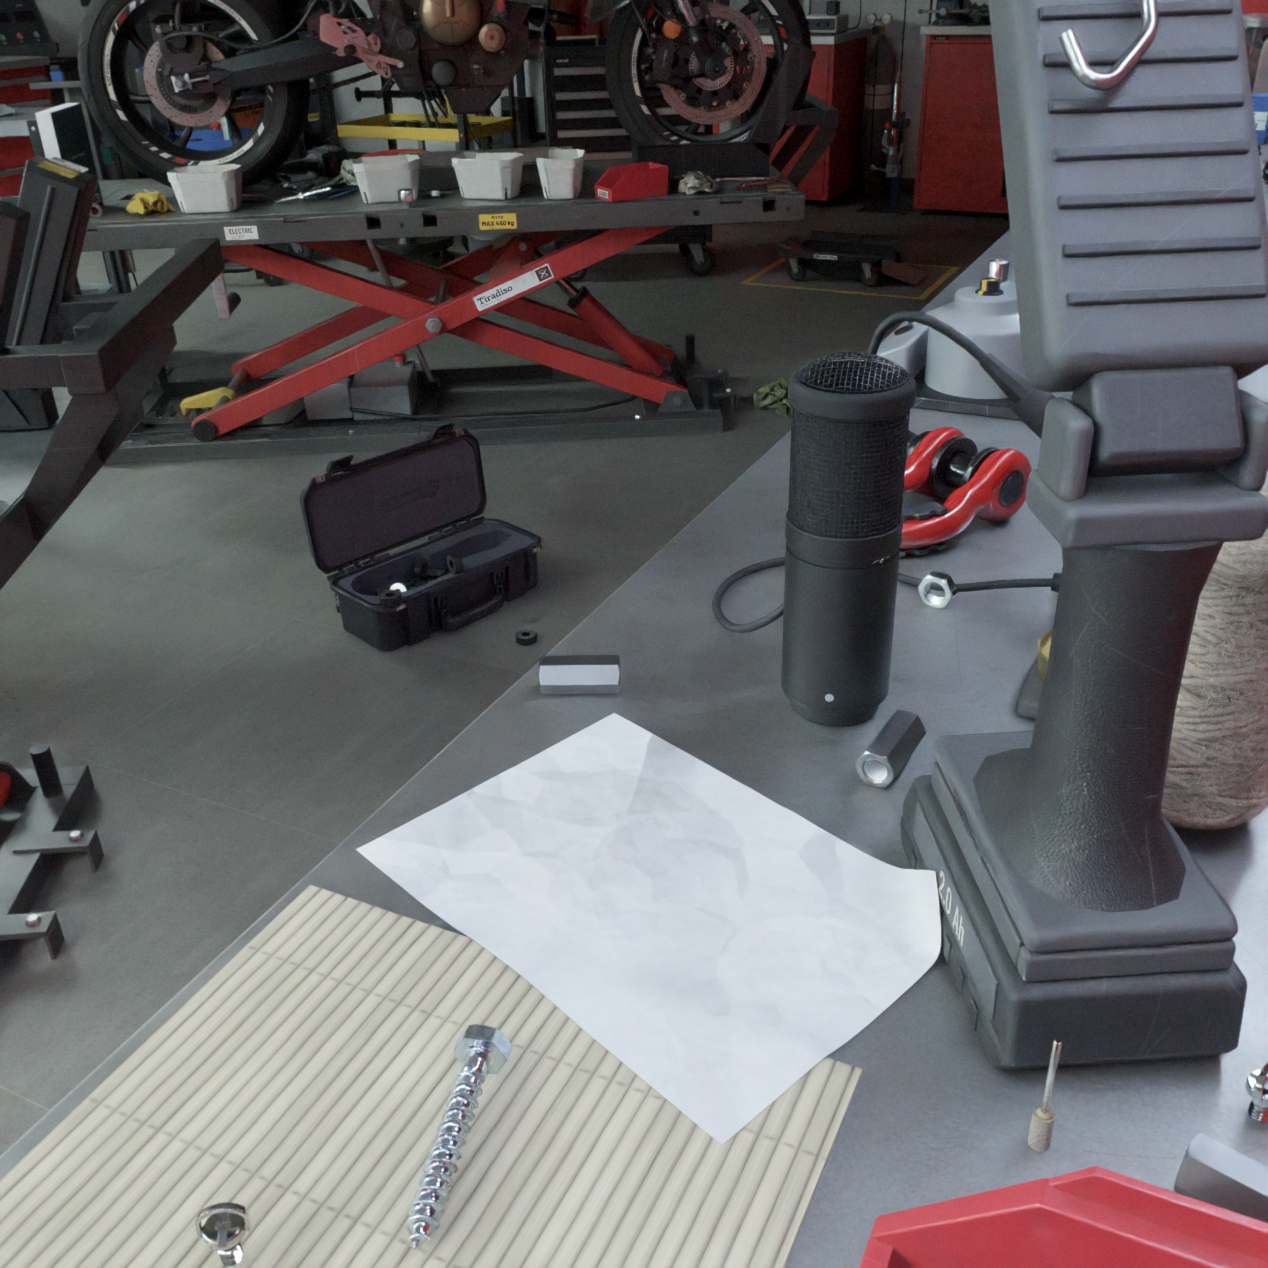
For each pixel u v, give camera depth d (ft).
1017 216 1.192
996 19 1.219
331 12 10.925
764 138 11.798
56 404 6.037
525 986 1.477
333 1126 1.310
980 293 3.204
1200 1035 1.316
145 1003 5.833
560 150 11.474
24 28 21.787
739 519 2.674
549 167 10.992
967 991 1.419
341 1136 1.298
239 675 8.461
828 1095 1.326
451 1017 1.438
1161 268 1.140
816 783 1.834
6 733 7.910
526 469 11.627
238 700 8.177
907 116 22.778
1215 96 1.155
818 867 1.664
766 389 13.000
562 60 16.443
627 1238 1.187
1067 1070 1.361
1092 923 1.278
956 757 1.542
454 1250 1.181
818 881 1.639
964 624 2.241
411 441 12.154
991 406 3.172
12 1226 1.217
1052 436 1.169
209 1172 1.264
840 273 17.554
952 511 2.459
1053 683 1.310
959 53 20.020
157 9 25.036
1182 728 1.591
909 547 2.455
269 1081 1.364
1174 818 1.648
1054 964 1.285
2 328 4.735
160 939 6.210
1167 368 1.147
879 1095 1.339
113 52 11.216
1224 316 1.137
